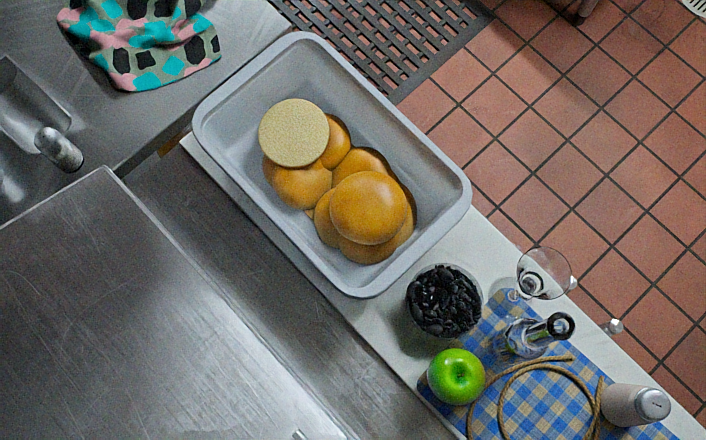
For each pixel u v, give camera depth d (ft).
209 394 2.512
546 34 6.679
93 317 2.553
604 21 6.714
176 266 2.706
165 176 3.223
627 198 6.220
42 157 3.200
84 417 2.392
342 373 2.973
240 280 3.086
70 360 2.468
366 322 2.989
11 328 2.477
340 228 2.855
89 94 3.286
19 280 2.560
